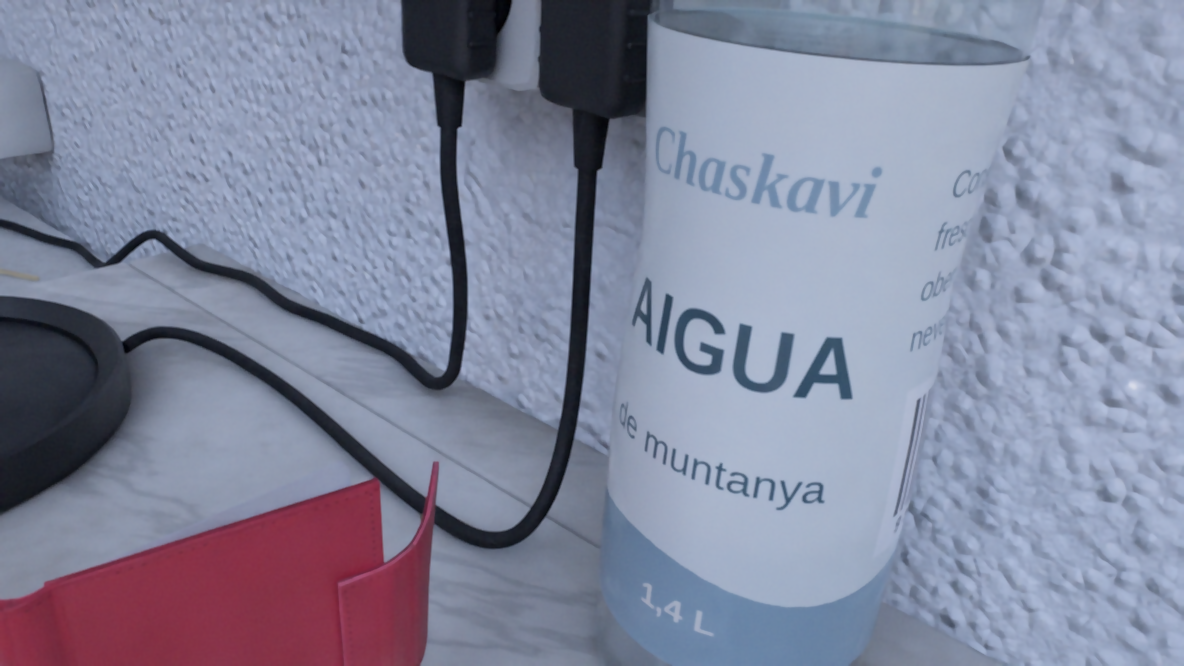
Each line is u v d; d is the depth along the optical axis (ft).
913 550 1.017
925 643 0.984
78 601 0.579
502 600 0.996
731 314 0.651
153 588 0.608
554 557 1.068
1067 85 0.775
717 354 0.666
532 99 1.180
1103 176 0.776
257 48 1.562
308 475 1.179
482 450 1.261
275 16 1.499
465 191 1.321
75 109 2.138
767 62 0.563
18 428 1.138
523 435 1.303
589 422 1.305
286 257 1.709
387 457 1.229
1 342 1.335
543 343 1.310
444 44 0.963
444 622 0.960
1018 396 0.882
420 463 1.222
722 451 0.689
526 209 1.248
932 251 0.632
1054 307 0.835
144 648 0.622
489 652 0.927
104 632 0.599
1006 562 0.943
